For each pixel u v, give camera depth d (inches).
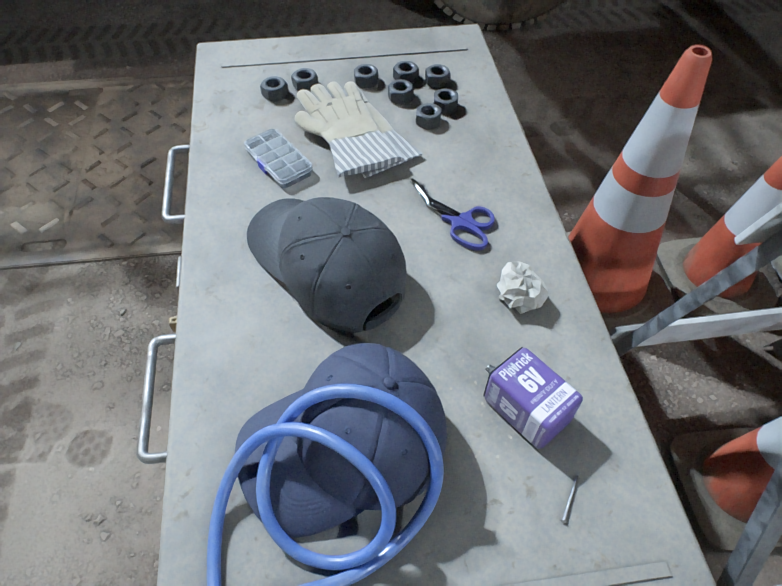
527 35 101.25
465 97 47.80
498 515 28.81
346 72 49.62
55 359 64.10
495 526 28.51
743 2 107.92
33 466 57.30
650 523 28.67
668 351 65.32
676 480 57.06
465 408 32.05
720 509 54.25
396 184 41.97
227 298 36.12
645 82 93.80
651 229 57.44
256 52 51.16
